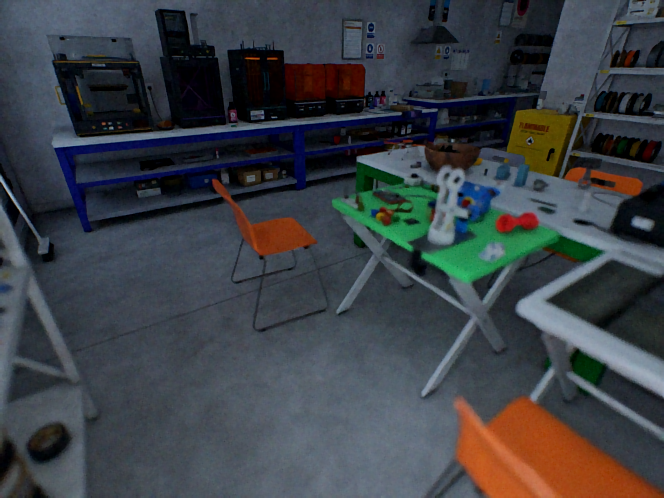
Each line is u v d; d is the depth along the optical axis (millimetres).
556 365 1247
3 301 1008
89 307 2230
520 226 1601
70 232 3185
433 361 1846
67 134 3138
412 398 1643
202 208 3716
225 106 4150
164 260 2753
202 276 2554
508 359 1862
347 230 3258
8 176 3134
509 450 972
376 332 2039
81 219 3115
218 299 2310
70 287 2424
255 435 1478
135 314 2171
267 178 4106
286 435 1479
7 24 2956
